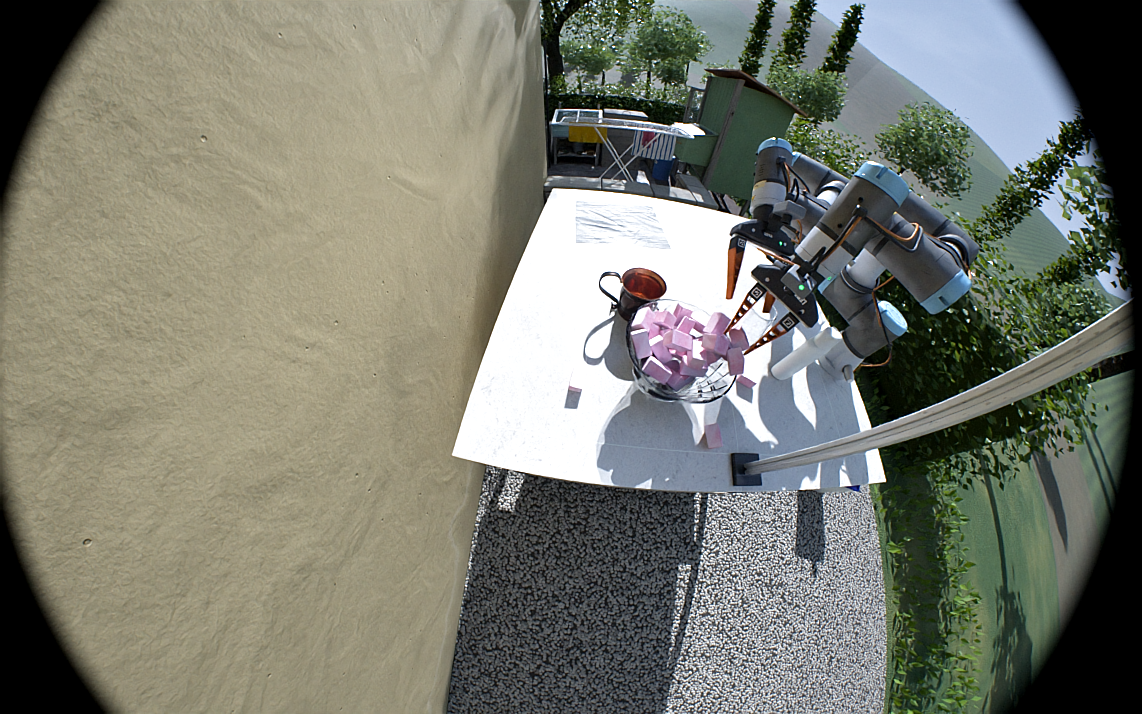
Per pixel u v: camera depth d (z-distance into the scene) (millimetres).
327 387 318
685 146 1999
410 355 550
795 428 386
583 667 656
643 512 1030
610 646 705
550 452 394
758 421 402
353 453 371
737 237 317
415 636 462
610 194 896
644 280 523
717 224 793
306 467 269
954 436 595
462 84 507
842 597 622
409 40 280
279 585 178
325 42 151
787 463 257
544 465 382
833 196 299
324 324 306
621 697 564
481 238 885
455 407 816
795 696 404
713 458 374
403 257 479
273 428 222
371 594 352
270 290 211
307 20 112
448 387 759
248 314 185
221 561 117
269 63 107
